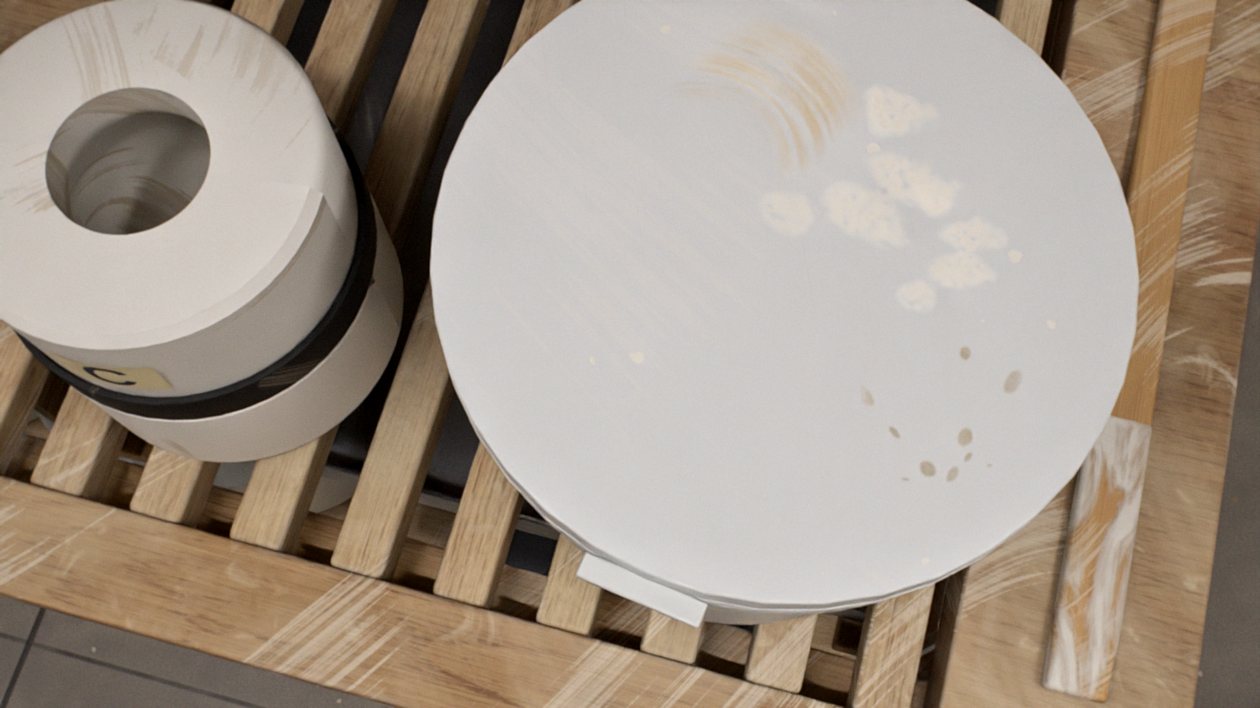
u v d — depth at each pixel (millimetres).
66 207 493
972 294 409
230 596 578
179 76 490
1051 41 724
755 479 390
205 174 582
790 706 567
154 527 587
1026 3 679
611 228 414
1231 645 1422
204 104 486
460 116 841
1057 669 565
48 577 580
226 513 631
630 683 569
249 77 490
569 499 387
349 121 675
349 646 572
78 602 577
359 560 585
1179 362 618
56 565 582
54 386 714
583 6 439
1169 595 584
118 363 475
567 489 388
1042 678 569
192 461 598
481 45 857
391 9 695
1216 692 1406
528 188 418
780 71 433
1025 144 426
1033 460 392
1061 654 567
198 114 485
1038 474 391
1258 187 647
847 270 411
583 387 398
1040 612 581
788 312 406
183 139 558
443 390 612
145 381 493
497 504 594
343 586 580
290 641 573
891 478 390
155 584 580
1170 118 650
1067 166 423
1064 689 563
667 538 383
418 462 600
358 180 541
